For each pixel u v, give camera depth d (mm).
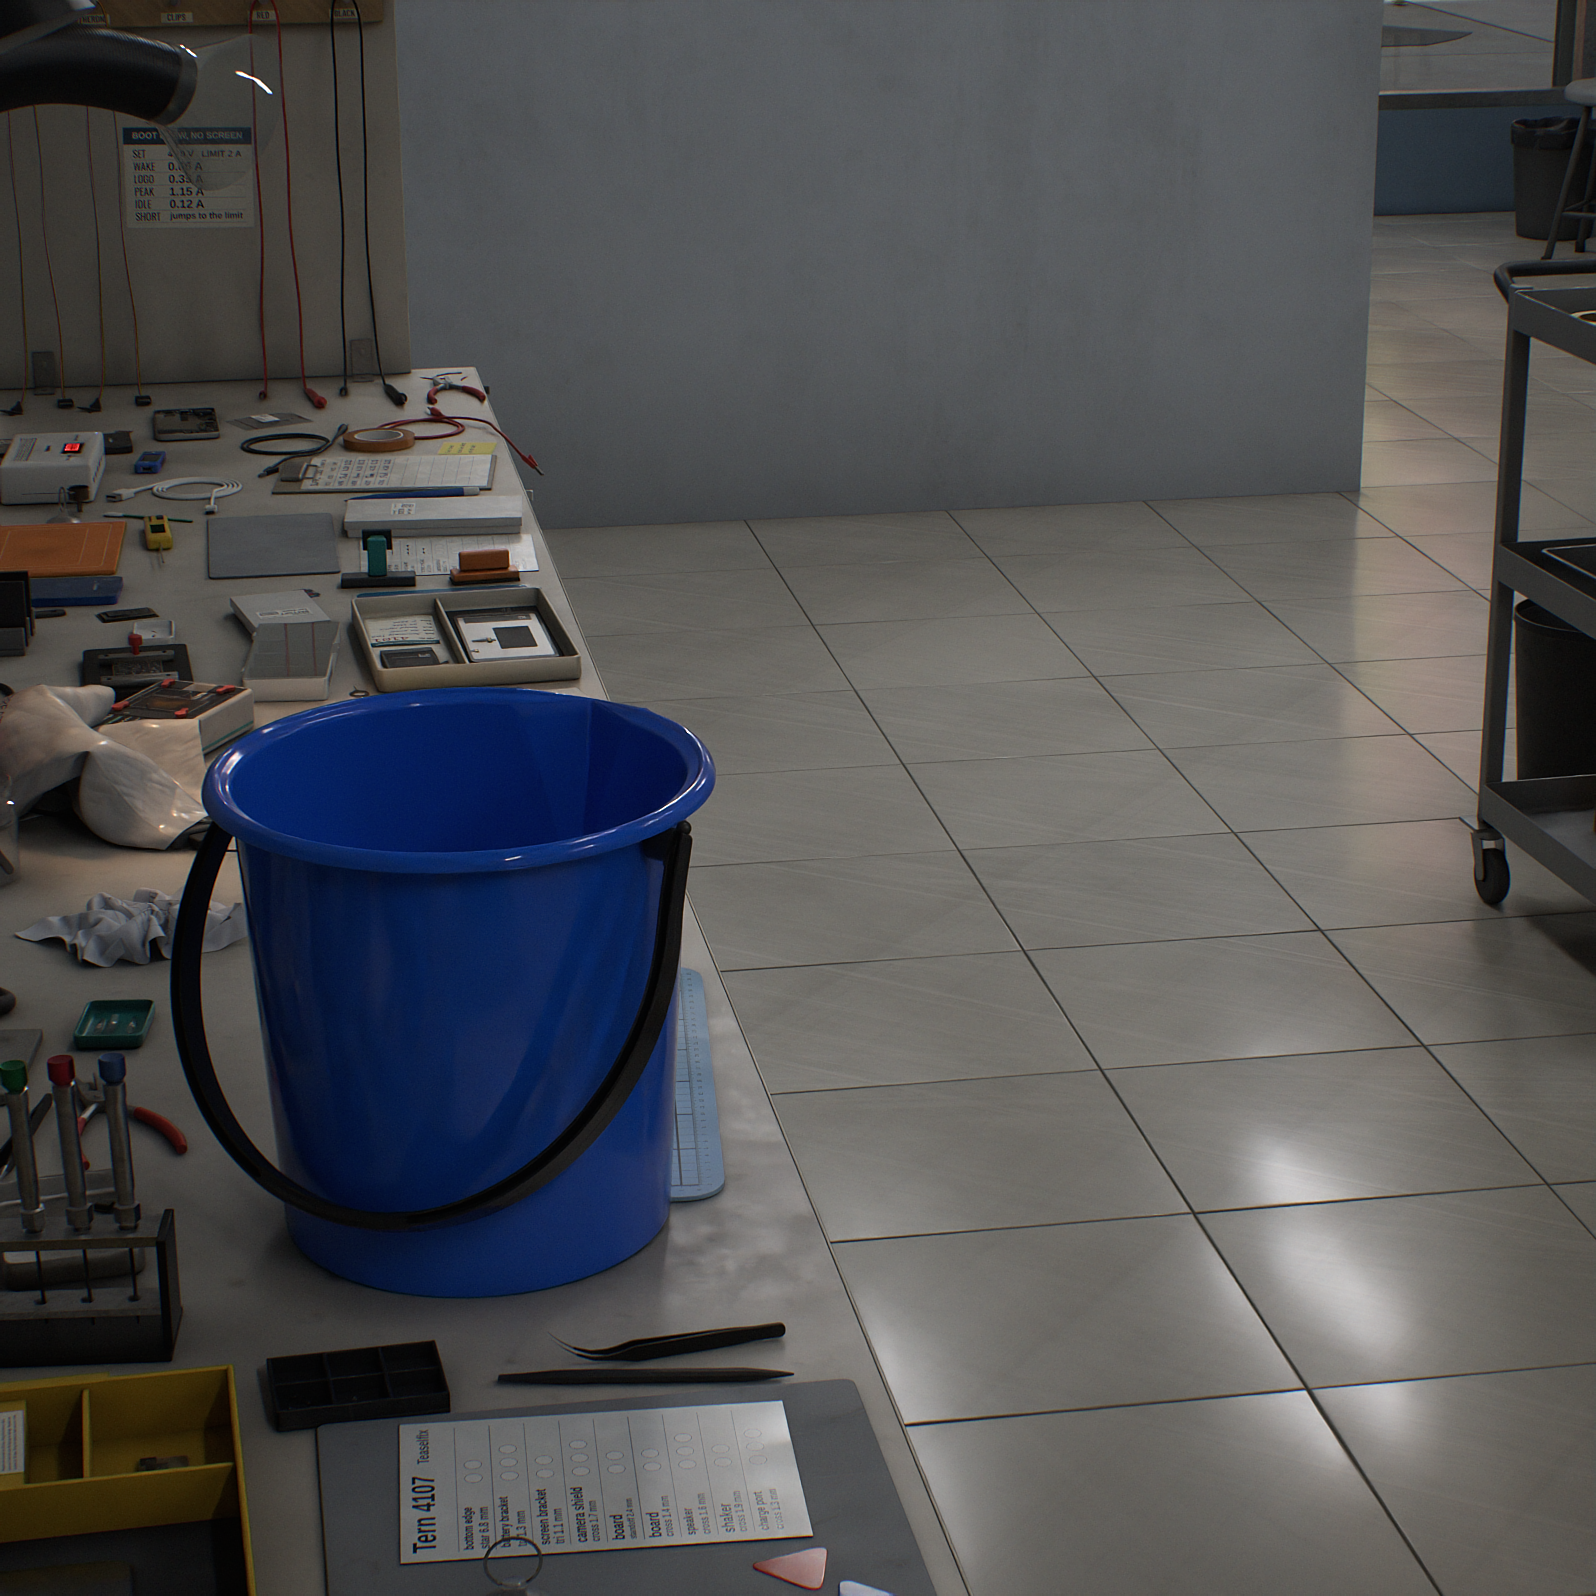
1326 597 6092
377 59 4045
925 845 4834
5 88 2687
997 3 6426
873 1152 3842
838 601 6089
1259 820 4928
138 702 2739
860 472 6678
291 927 1759
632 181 6419
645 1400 1701
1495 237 9837
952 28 6427
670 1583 1539
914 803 5012
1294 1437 3221
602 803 1930
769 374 6584
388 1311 1801
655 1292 1820
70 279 4068
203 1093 1849
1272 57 6548
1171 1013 4229
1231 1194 3730
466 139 6341
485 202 6385
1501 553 4424
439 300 6430
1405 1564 3005
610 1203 1829
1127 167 6570
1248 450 6798
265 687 2854
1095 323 6660
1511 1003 4252
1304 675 5627
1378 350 8252
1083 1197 3726
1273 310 6713
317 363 4150
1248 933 4491
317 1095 1794
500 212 6396
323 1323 1788
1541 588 4312
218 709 2724
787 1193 1936
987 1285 3526
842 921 4546
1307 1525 3069
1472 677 5609
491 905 1721
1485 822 4571
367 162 4082
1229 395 6754
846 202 6500
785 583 6218
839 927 4524
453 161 6350
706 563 6353
